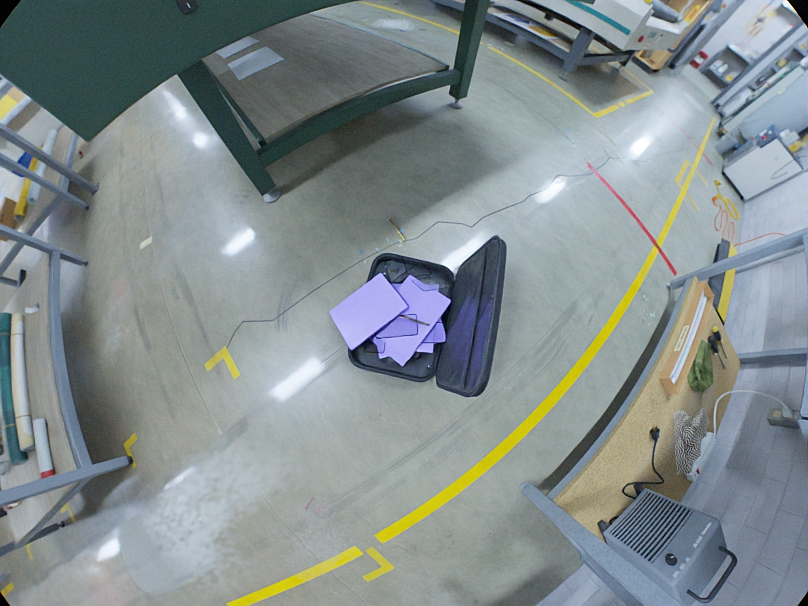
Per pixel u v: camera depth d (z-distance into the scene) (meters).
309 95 0.833
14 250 0.689
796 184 0.728
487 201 1.011
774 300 0.631
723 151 1.426
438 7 1.820
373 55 0.939
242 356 0.832
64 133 0.983
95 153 1.203
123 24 0.106
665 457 0.569
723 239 1.024
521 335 0.876
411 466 0.761
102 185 1.080
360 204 0.990
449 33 1.542
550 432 0.790
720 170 1.368
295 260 0.925
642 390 0.637
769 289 0.689
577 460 0.759
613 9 0.699
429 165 1.052
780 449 0.322
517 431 0.792
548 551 0.660
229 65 0.975
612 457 0.581
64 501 0.407
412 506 0.724
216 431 0.757
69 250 0.940
